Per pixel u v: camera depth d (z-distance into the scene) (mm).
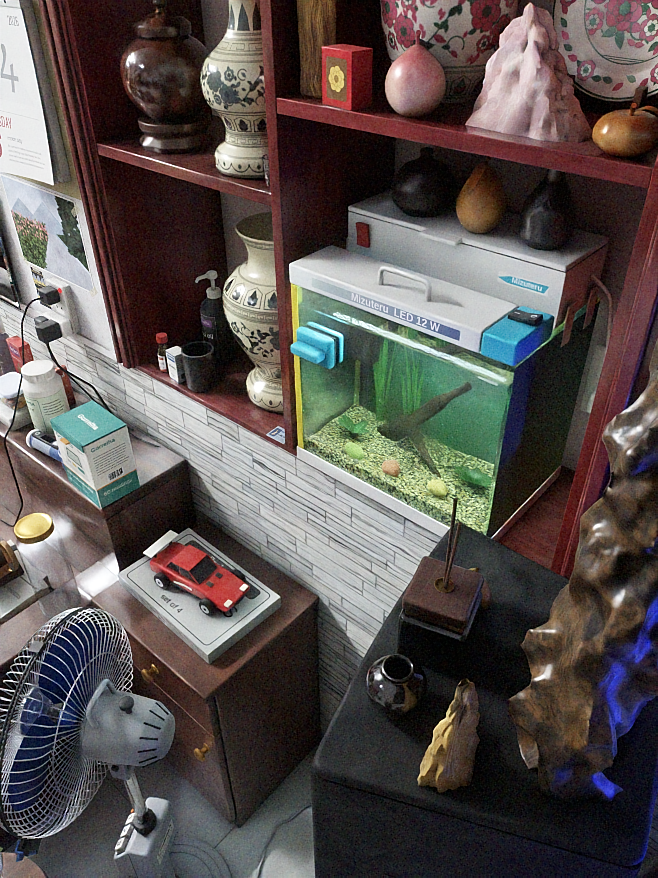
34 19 1203
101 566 1616
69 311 1605
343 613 1448
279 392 1365
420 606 722
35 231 1567
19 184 1516
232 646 1377
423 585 740
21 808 1035
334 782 687
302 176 1035
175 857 1566
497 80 778
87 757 1079
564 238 918
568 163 725
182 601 1430
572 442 1214
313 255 1072
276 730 1588
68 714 1095
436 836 688
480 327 885
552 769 620
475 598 728
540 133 757
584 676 586
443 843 692
